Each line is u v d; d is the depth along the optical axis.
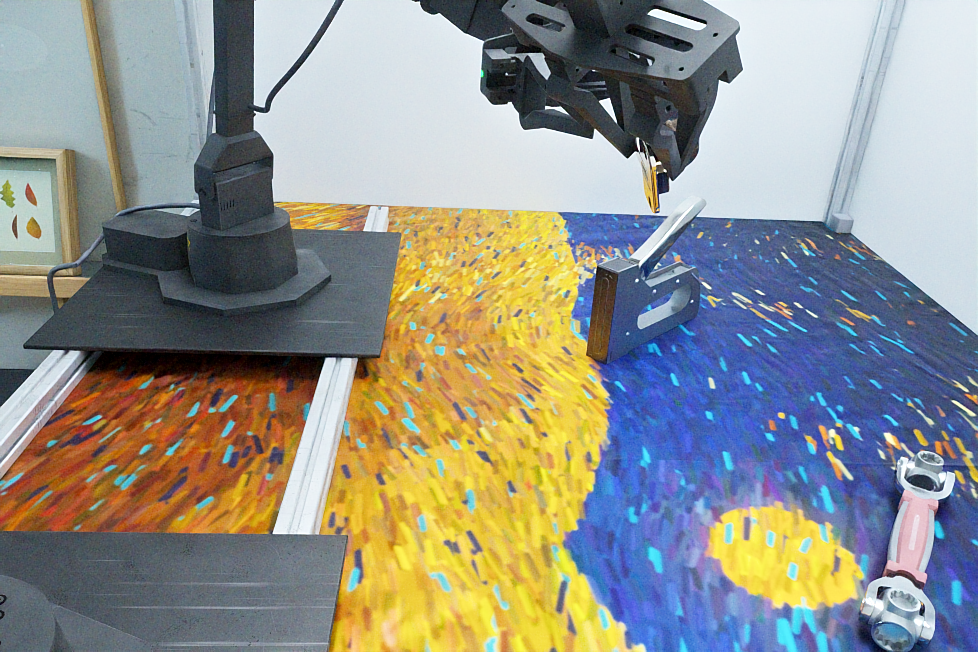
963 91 1.121
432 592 0.618
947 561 0.679
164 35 1.634
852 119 1.376
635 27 0.419
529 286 1.144
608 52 0.417
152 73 1.668
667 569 0.653
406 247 1.252
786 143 1.403
